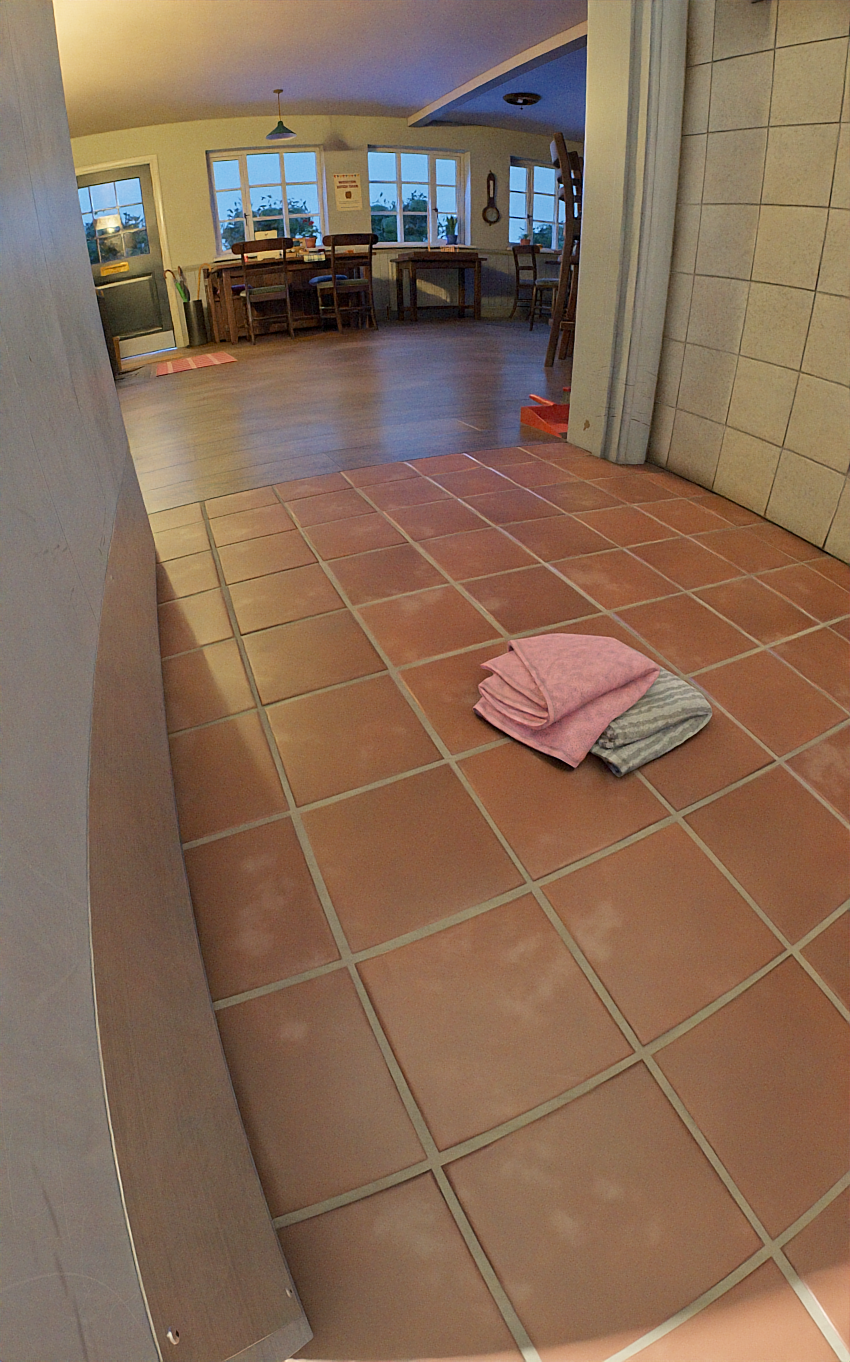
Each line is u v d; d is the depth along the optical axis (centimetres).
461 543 91.0
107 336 311.8
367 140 442.8
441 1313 22.1
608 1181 27.4
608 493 110.5
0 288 23.3
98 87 253.0
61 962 16.6
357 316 531.2
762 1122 28.8
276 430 157.9
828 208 63.3
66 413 38.5
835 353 75.3
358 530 95.9
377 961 39.6
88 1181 11.8
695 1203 25.6
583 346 120.9
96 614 37.7
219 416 183.1
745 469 103.6
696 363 104.2
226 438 155.2
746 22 53.7
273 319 500.3
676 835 47.1
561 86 336.5
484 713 58.1
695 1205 25.6
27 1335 6.3
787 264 75.3
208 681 64.9
